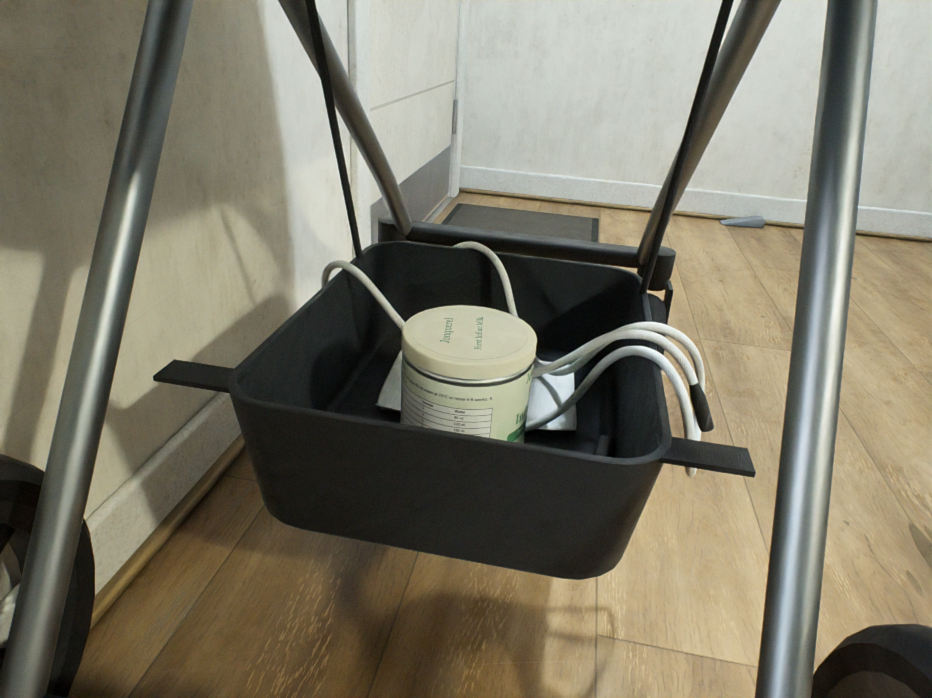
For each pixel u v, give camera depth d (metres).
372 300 0.711
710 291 1.461
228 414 0.804
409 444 0.401
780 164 1.956
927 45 1.756
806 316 0.333
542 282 0.707
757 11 0.425
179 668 0.556
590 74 1.945
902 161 1.890
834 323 0.327
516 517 0.417
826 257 0.332
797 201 1.979
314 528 0.463
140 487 0.647
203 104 0.686
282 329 0.506
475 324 0.486
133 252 0.392
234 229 0.785
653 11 1.842
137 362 0.638
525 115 2.032
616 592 0.662
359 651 0.582
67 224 0.525
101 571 0.605
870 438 0.952
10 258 0.476
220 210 0.748
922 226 1.944
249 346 0.866
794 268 1.647
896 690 0.333
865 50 0.343
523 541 0.428
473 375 0.434
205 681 0.547
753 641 0.618
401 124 1.435
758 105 1.897
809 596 0.313
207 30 0.674
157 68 0.397
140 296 0.628
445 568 0.676
